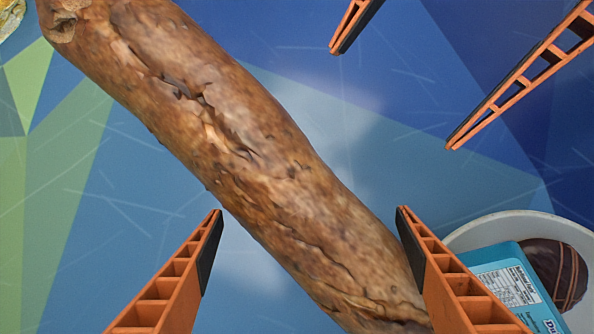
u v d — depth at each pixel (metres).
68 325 0.491
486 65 0.528
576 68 0.524
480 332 0.108
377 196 0.505
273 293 0.490
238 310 0.488
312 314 0.485
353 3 0.157
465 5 0.543
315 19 0.546
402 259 0.176
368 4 0.155
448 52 0.533
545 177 0.502
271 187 0.167
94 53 0.168
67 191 0.518
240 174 0.167
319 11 0.548
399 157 0.512
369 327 0.170
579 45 0.129
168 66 0.167
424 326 0.170
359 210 0.177
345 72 0.532
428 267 0.143
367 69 0.532
